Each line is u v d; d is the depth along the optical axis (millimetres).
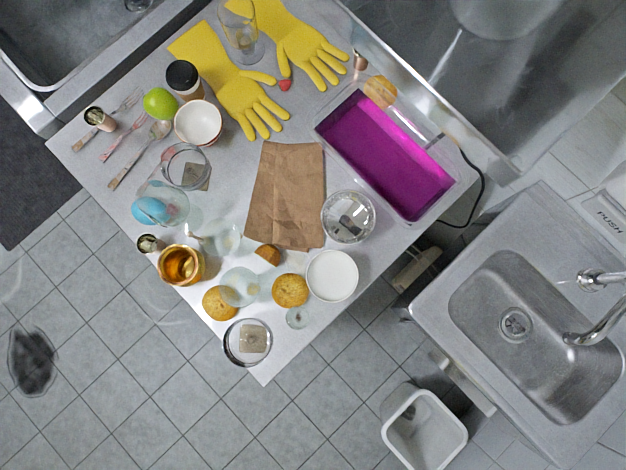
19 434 1688
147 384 1711
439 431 1521
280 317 887
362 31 387
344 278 849
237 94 945
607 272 904
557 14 382
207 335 1737
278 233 877
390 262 901
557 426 860
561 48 377
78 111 995
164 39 1022
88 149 945
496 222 920
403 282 1524
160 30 992
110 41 983
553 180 851
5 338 1743
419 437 1599
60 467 1669
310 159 915
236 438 1677
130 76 969
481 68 375
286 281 863
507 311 1019
